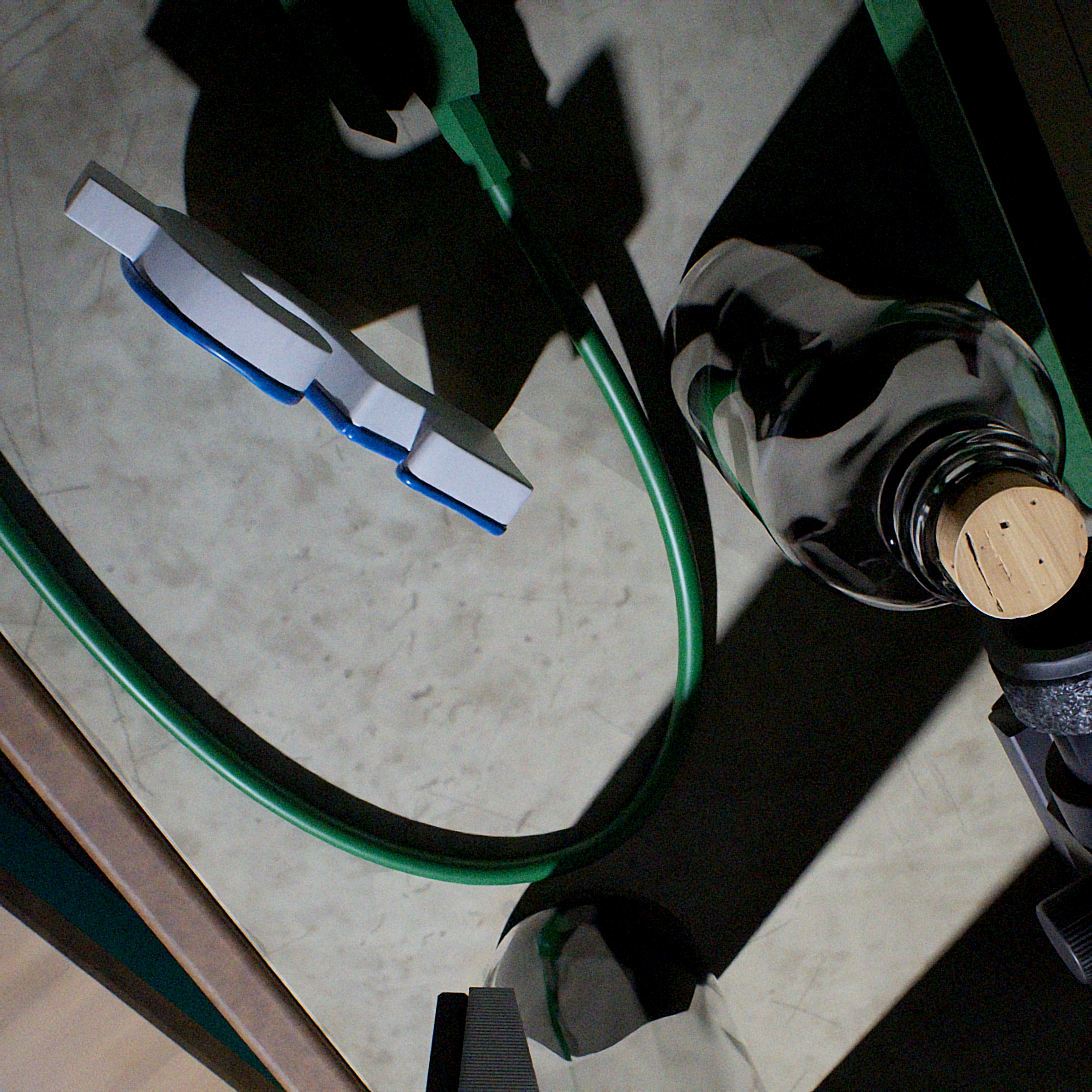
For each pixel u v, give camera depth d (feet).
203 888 1.048
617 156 0.932
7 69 0.857
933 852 1.138
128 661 0.969
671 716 1.054
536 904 1.093
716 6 0.913
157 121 0.880
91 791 1.005
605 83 0.917
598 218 0.942
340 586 0.990
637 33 0.910
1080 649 0.934
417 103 0.901
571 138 0.923
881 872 1.136
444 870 1.055
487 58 0.900
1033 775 1.090
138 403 0.929
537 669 1.033
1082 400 1.021
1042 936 1.182
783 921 1.135
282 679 1.004
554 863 1.069
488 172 0.889
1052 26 0.916
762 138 0.944
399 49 0.890
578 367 0.970
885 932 1.154
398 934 1.081
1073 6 0.915
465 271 0.938
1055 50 0.921
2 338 0.903
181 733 0.989
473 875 1.060
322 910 1.064
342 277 0.926
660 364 0.979
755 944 1.137
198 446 0.944
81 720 0.988
